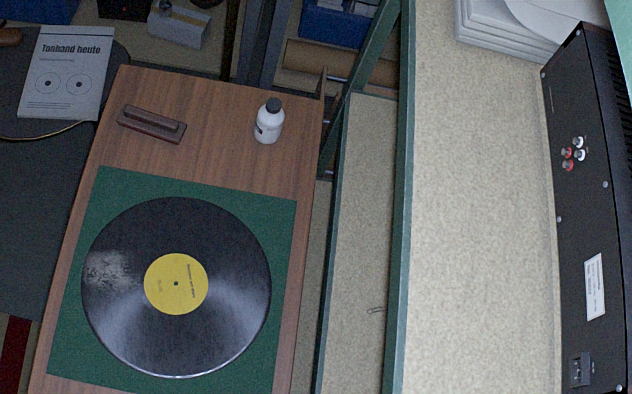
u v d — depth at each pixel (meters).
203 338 0.868
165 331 0.861
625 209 0.507
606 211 0.519
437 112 0.660
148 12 2.013
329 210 1.429
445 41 0.713
